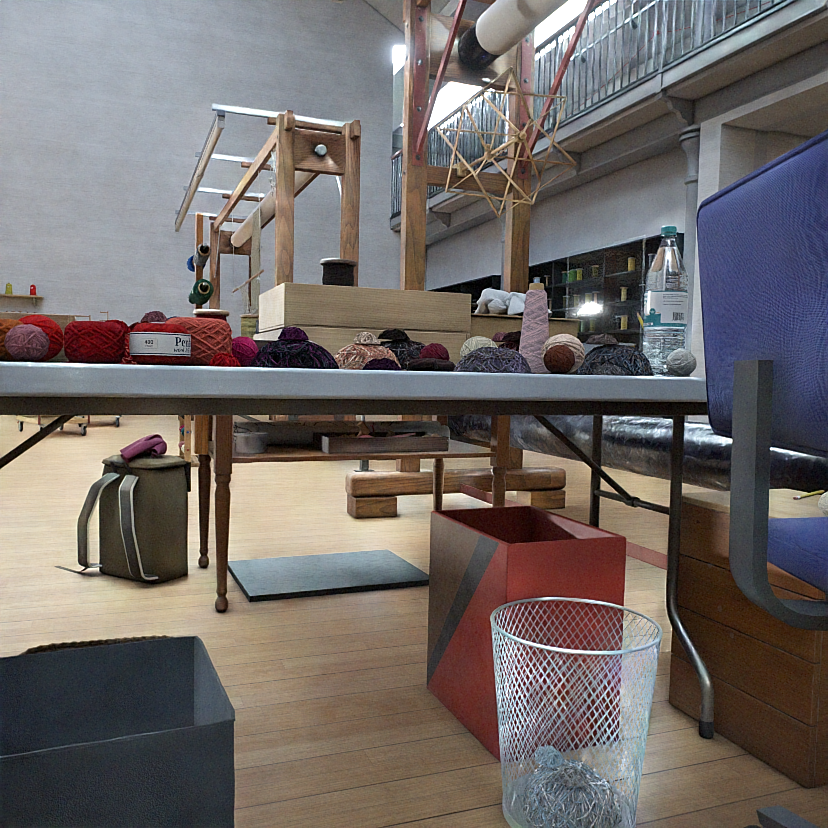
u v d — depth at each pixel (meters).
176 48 12.063
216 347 1.180
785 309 0.808
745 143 6.598
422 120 3.875
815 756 1.396
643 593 2.629
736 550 0.866
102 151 11.776
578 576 1.499
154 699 1.181
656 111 7.151
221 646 2.041
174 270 12.254
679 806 1.329
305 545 3.230
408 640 2.118
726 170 6.543
